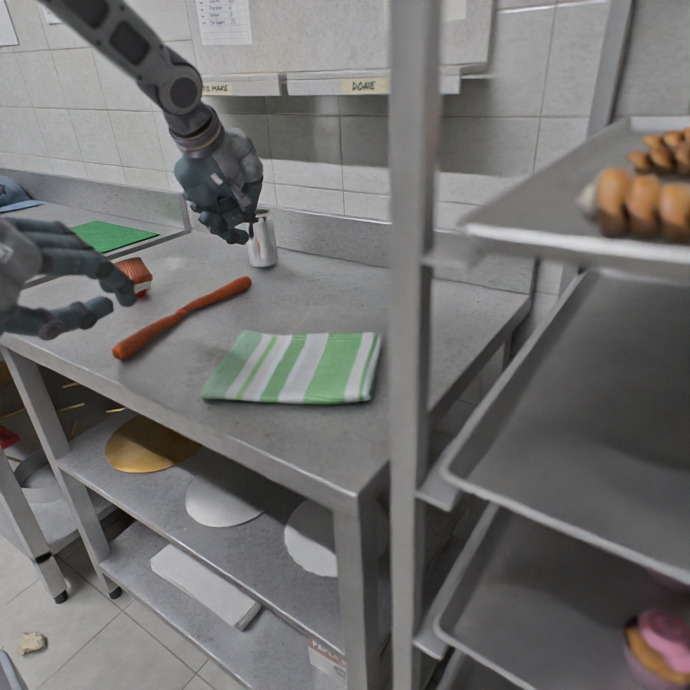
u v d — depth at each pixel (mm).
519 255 333
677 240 337
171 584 1297
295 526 970
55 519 1454
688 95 723
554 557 643
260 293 1021
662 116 748
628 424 521
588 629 564
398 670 605
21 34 1528
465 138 918
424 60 293
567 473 465
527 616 579
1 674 1013
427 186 333
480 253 351
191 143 820
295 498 1044
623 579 614
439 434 1198
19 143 1801
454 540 1394
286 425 645
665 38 712
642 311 737
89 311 733
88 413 1893
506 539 669
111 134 1490
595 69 769
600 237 362
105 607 1430
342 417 653
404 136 318
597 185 355
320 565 894
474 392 1144
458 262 338
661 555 389
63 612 1425
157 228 1472
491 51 836
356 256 1141
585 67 775
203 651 1158
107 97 1430
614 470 466
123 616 1403
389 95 313
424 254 354
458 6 820
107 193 1589
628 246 284
